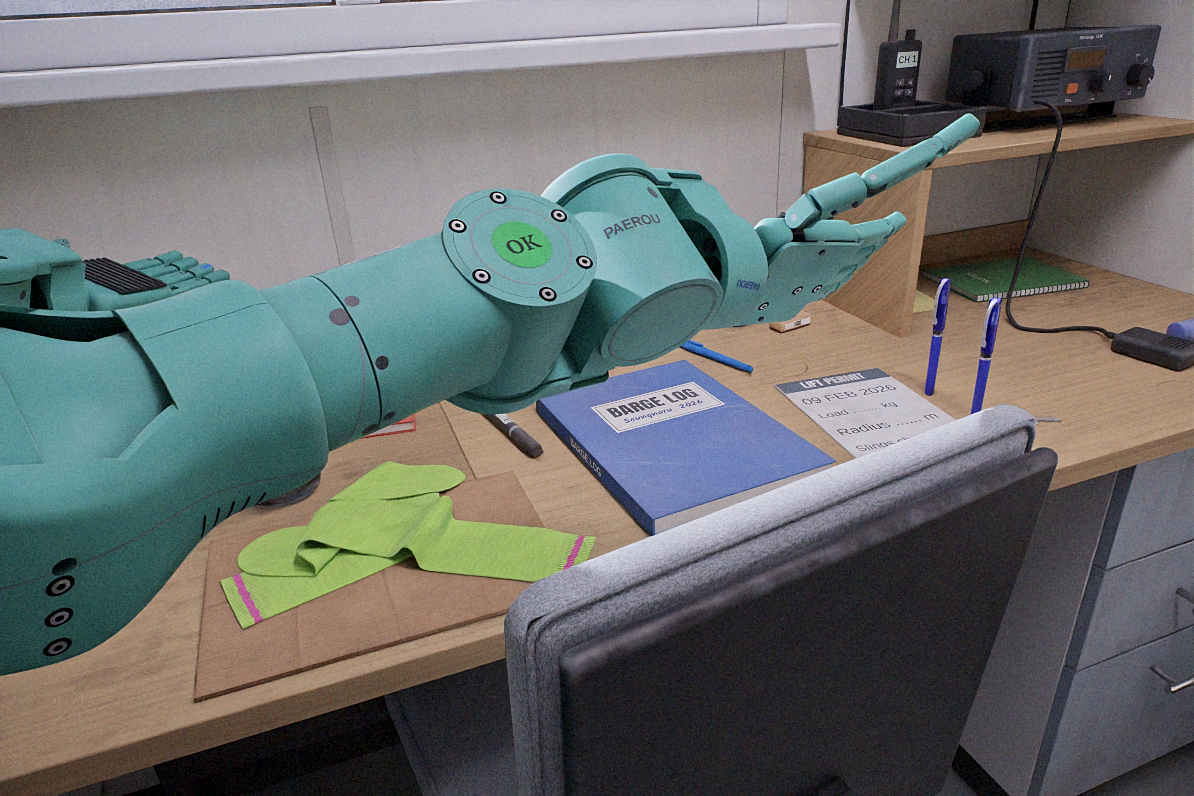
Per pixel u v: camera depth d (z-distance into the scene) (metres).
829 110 1.250
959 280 1.309
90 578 0.266
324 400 0.325
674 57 1.030
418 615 0.647
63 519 0.245
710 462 0.808
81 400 0.277
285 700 0.583
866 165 1.125
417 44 0.995
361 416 0.342
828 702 0.561
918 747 0.685
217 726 0.571
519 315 0.372
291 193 1.017
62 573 0.257
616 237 0.421
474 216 0.387
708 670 0.465
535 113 1.088
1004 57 1.117
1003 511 0.562
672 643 0.435
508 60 0.956
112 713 0.575
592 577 0.435
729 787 0.545
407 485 0.827
